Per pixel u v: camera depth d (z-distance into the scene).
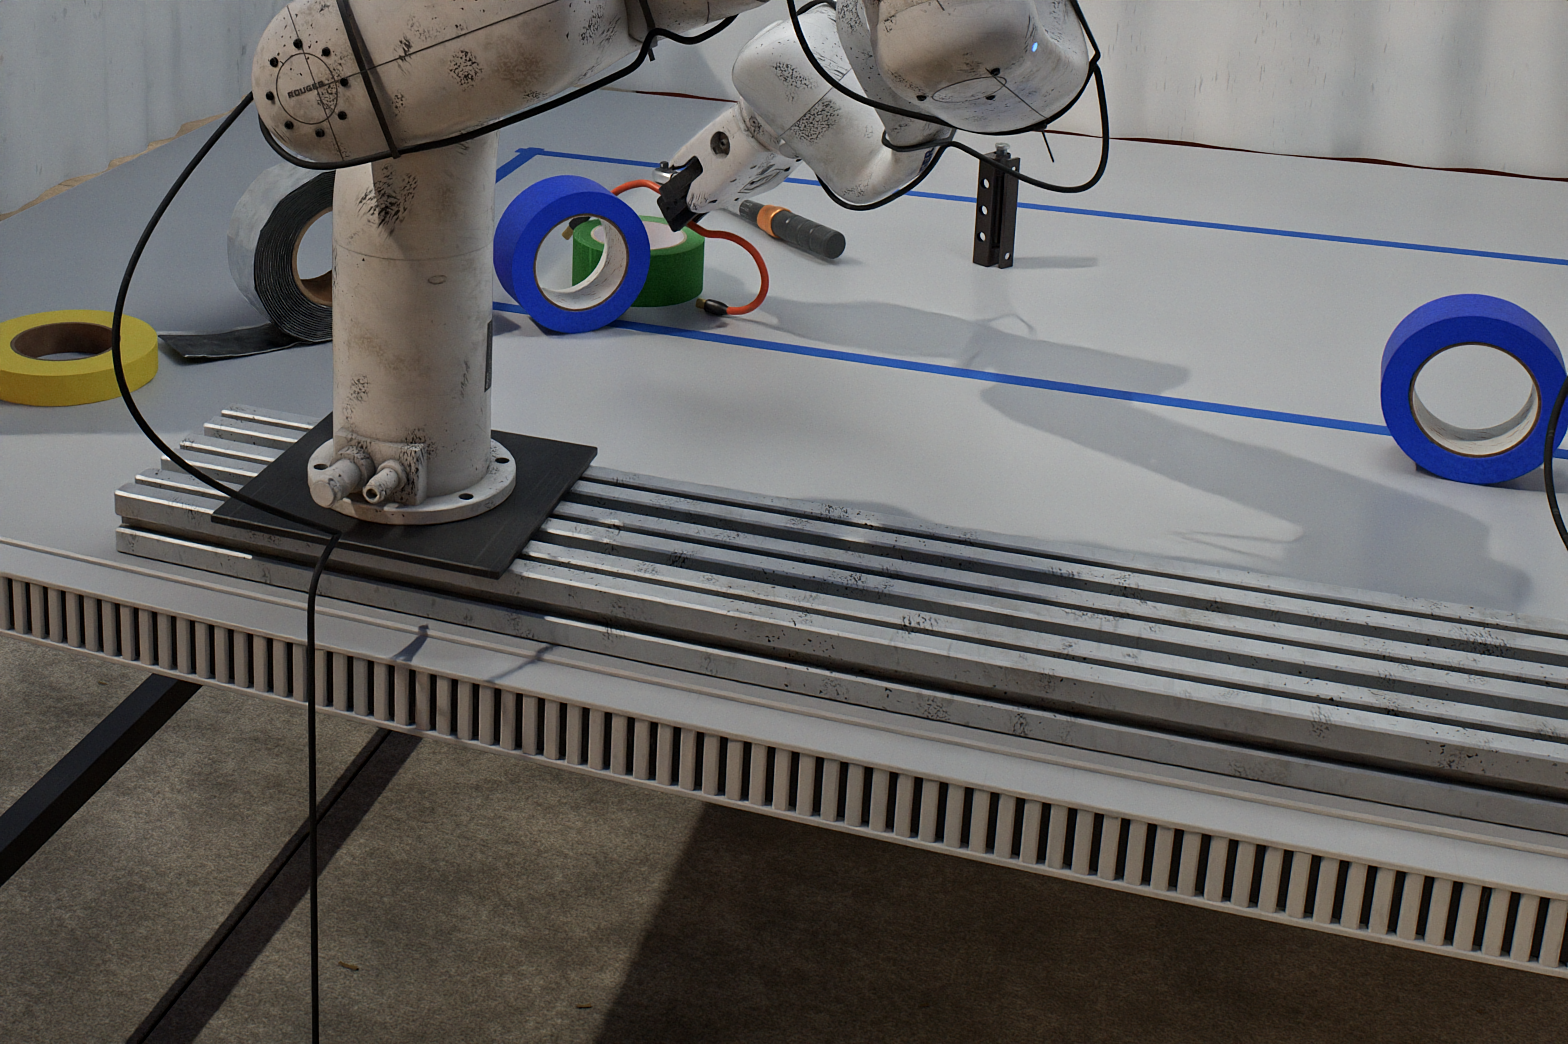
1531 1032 1.838
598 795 2.272
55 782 1.918
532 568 1.058
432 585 1.084
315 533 1.085
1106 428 1.346
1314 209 1.867
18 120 1.840
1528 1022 1.852
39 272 1.665
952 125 1.070
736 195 1.505
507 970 1.962
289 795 2.268
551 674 1.029
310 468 1.147
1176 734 0.933
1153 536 1.181
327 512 1.111
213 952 1.993
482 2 0.949
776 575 1.056
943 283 1.652
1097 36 2.127
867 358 1.479
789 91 1.303
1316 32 2.039
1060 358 1.479
